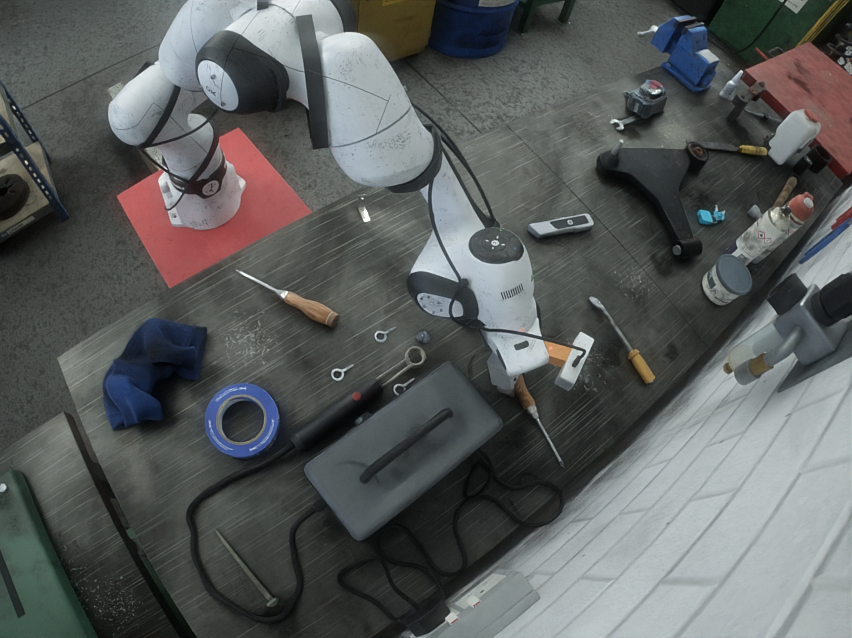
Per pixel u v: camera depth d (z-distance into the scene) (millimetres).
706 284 1033
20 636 591
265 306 891
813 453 310
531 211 1065
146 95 669
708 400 734
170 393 800
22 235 1804
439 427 707
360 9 1992
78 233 1848
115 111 660
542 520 863
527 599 488
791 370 501
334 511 647
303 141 2190
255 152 1117
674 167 1156
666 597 304
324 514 760
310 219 980
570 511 776
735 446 467
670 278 1048
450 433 706
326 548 738
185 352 777
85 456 778
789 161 1346
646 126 1261
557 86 2616
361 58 489
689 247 1042
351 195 1017
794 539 241
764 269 1115
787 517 269
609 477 795
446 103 2417
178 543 702
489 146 1129
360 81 496
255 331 869
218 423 770
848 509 222
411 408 713
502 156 1121
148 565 1234
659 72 1401
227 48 462
